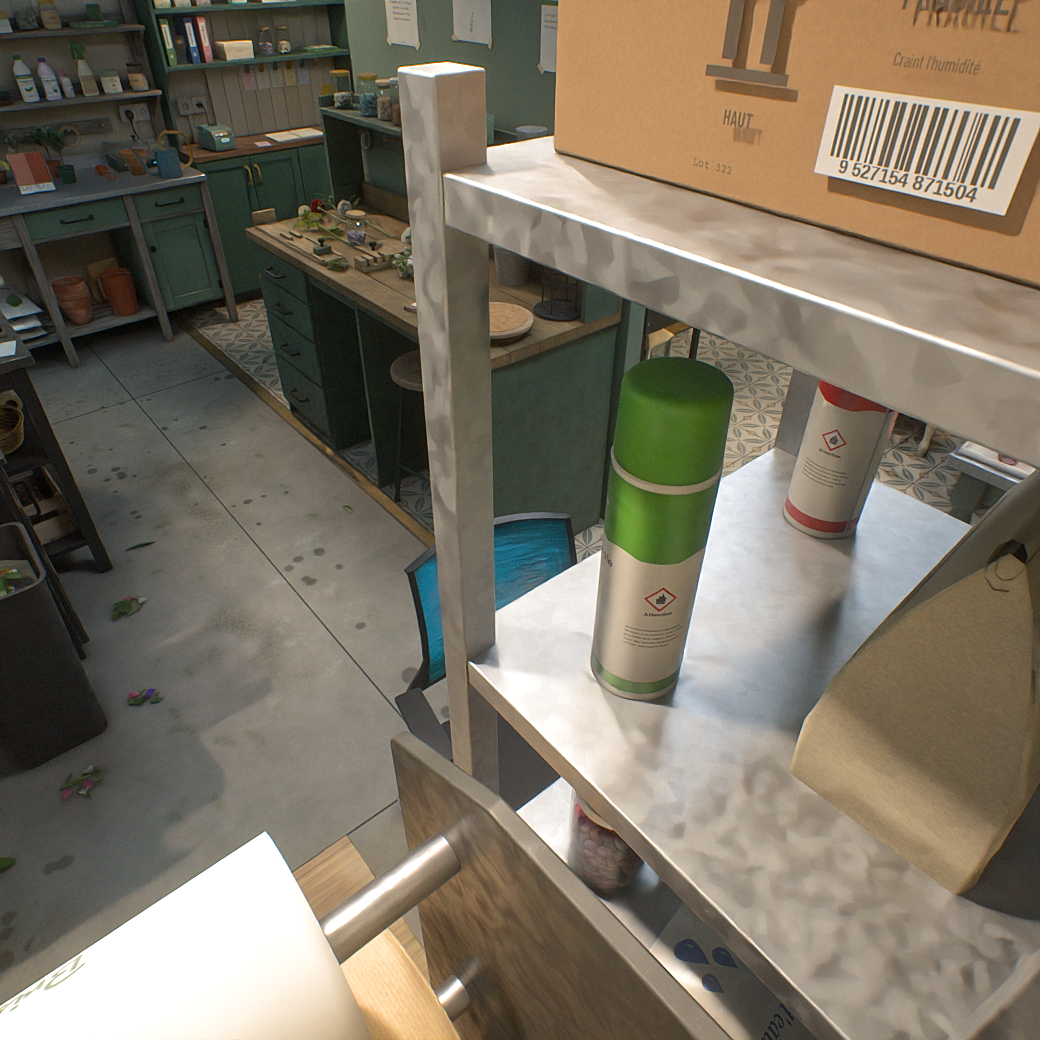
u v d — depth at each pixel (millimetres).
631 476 421
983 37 214
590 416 2647
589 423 2663
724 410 394
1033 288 230
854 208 263
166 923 306
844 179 262
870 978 387
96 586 2748
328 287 2832
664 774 480
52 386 3974
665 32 296
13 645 1904
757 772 481
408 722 1461
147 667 2443
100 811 2043
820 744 448
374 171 3347
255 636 2548
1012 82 213
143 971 288
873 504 704
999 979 386
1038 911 413
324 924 347
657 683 517
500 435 2392
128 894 1867
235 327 4551
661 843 444
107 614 2635
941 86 227
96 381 4014
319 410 3363
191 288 4374
